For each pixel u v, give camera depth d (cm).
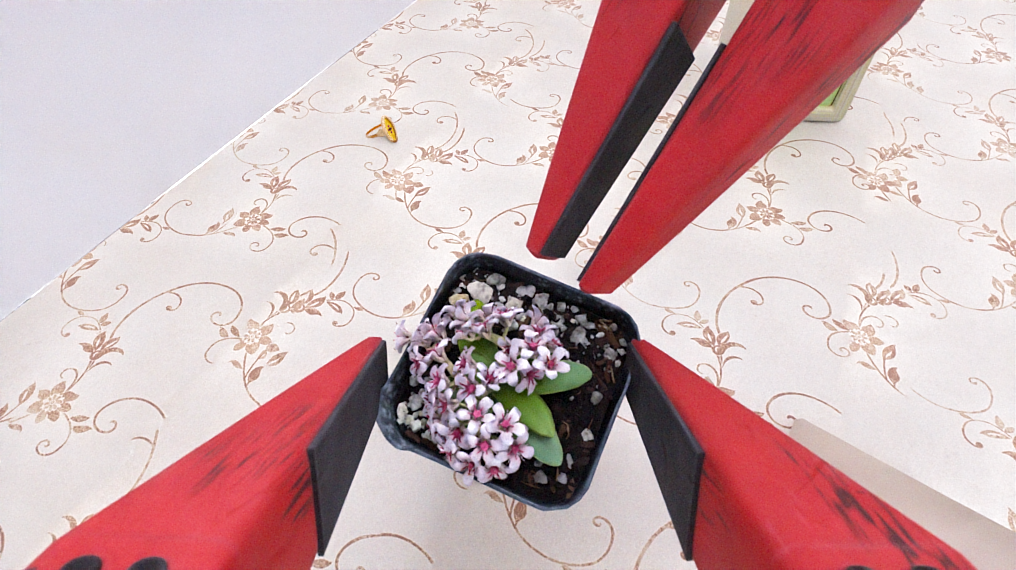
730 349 26.7
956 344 26.7
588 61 12.8
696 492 9.7
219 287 29.5
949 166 35.1
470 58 44.2
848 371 25.8
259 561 7.6
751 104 11.2
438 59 44.1
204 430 24.4
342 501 11.2
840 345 26.7
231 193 34.3
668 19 12.0
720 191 12.9
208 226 32.5
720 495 8.7
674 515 10.7
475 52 44.7
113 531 7.1
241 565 7.1
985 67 42.6
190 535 7.0
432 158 36.2
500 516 21.9
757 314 28.0
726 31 39.3
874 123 38.1
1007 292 28.6
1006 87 40.8
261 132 38.3
